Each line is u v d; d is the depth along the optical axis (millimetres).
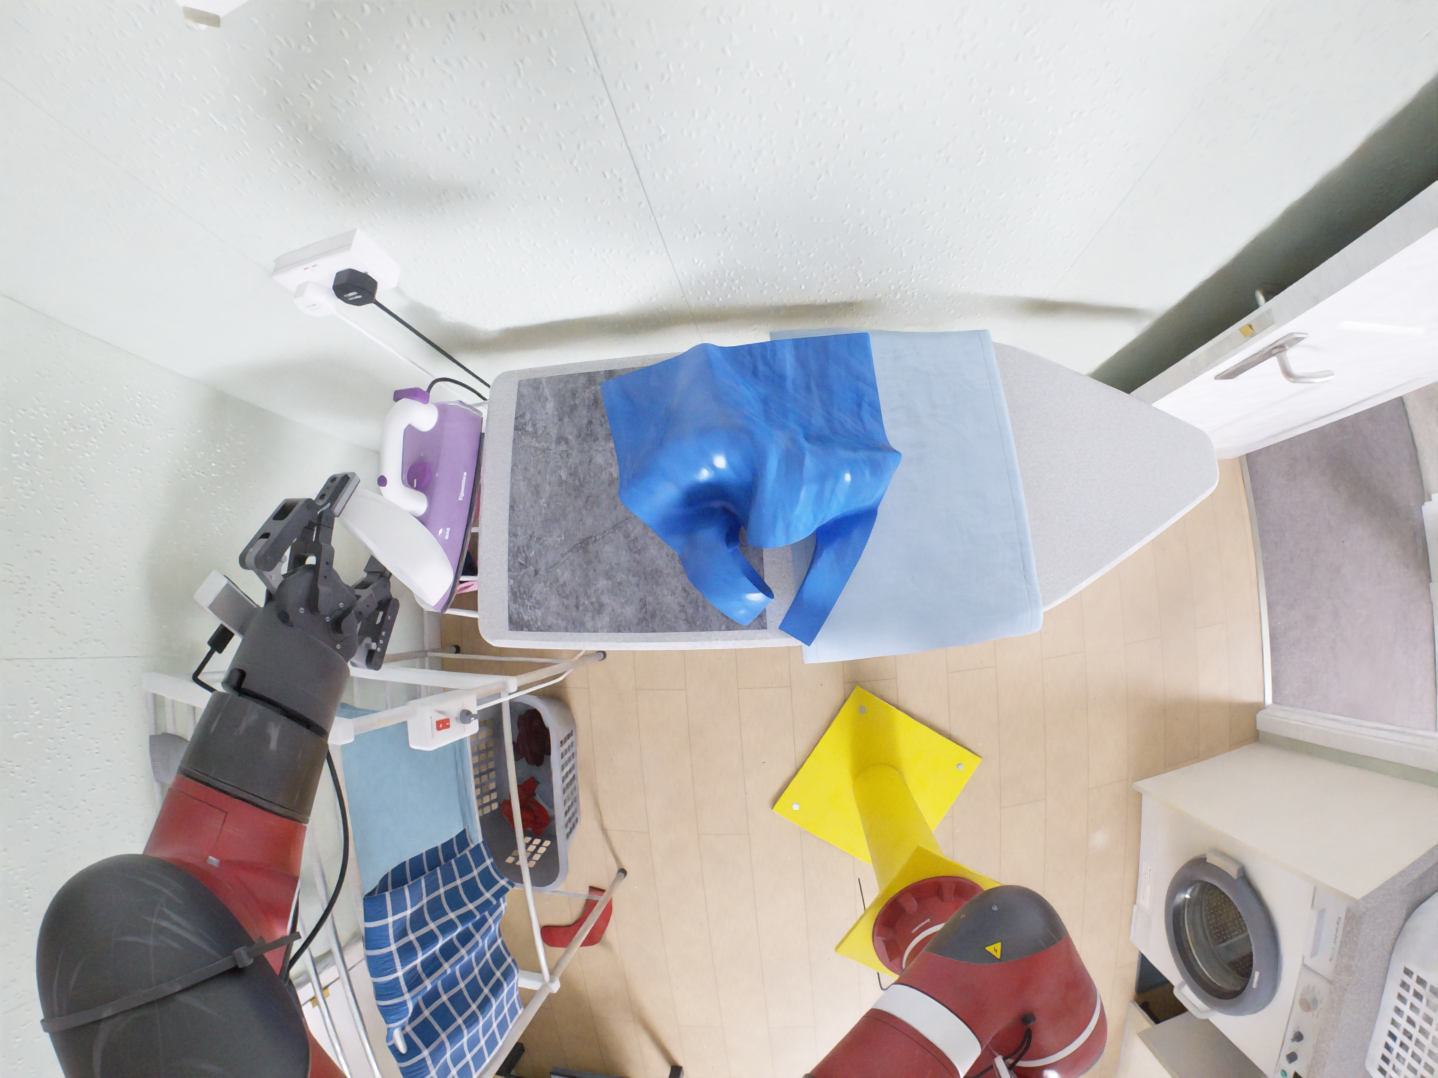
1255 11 239
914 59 341
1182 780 1252
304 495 940
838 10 297
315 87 258
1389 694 1353
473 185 420
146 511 524
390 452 520
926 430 653
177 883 77
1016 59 333
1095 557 621
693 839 1314
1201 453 652
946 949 367
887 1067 265
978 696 1408
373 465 1200
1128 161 434
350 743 813
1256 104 327
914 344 674
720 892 1277
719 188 485
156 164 241
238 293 461
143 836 380
